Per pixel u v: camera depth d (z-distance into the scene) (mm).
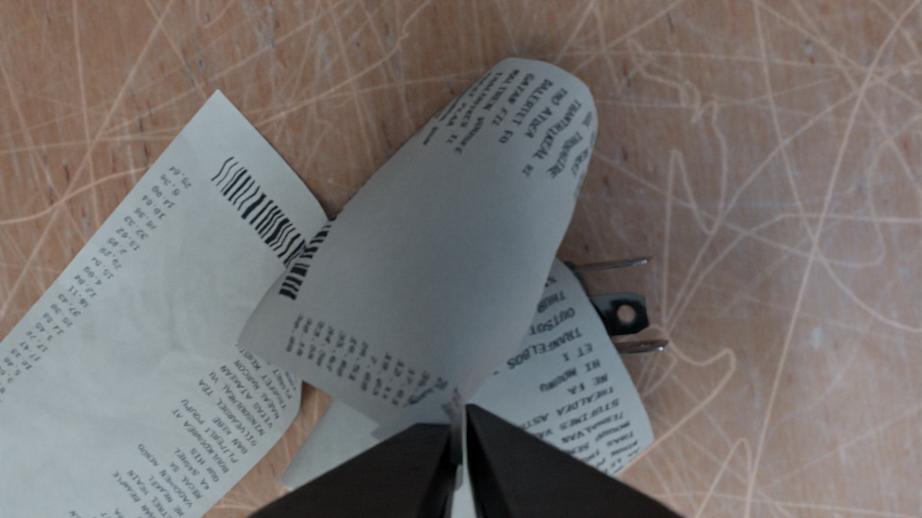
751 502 185
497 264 140
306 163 203
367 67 197
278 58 202
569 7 184
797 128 175
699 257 183
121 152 216
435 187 155
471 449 133
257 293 209
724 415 185
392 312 146
